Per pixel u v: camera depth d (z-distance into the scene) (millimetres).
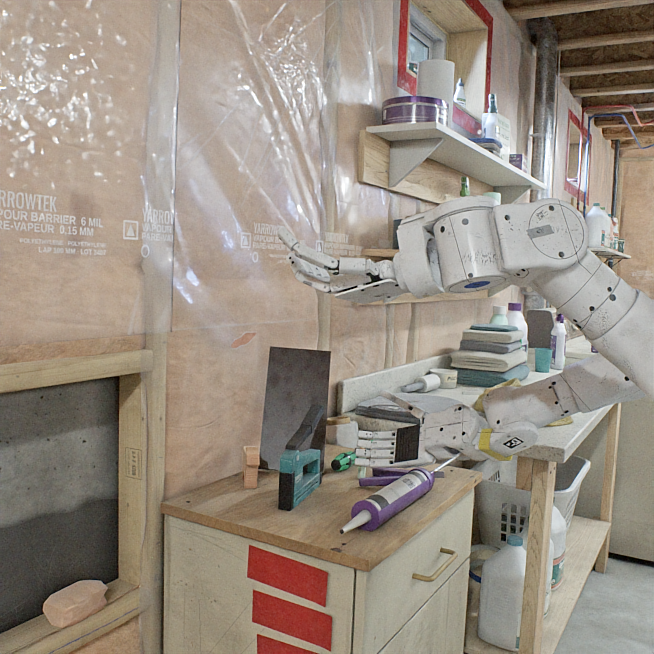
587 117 4803
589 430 1843
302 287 1675
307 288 1697
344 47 1800
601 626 2379
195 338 1326
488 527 2484
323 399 1506
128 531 1289
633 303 755
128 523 1288
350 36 1816
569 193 4508
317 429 1480
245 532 1141
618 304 752
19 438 1136
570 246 739
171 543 1246
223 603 1190
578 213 749
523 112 3297
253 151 1466
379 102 1966
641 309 745
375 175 1908
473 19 2632
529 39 3430
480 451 1195
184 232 1296
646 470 2885
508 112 3121
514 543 1832
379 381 2020
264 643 1147
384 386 2053
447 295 2479
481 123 2751
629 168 6332
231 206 1399
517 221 736
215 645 1204
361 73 1871
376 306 2026
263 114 1505
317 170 1684
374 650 1095
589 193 5052
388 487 1221
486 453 1200
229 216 1398
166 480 1310
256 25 1455
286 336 1622
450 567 1403
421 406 1838
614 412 2772
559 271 755
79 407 1243
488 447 1173
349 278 824
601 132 5522
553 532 2129
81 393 1245
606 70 3729
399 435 1357
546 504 1603
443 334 2573
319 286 850
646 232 6266
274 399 1498
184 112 1279
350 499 1297
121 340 1180
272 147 1537
